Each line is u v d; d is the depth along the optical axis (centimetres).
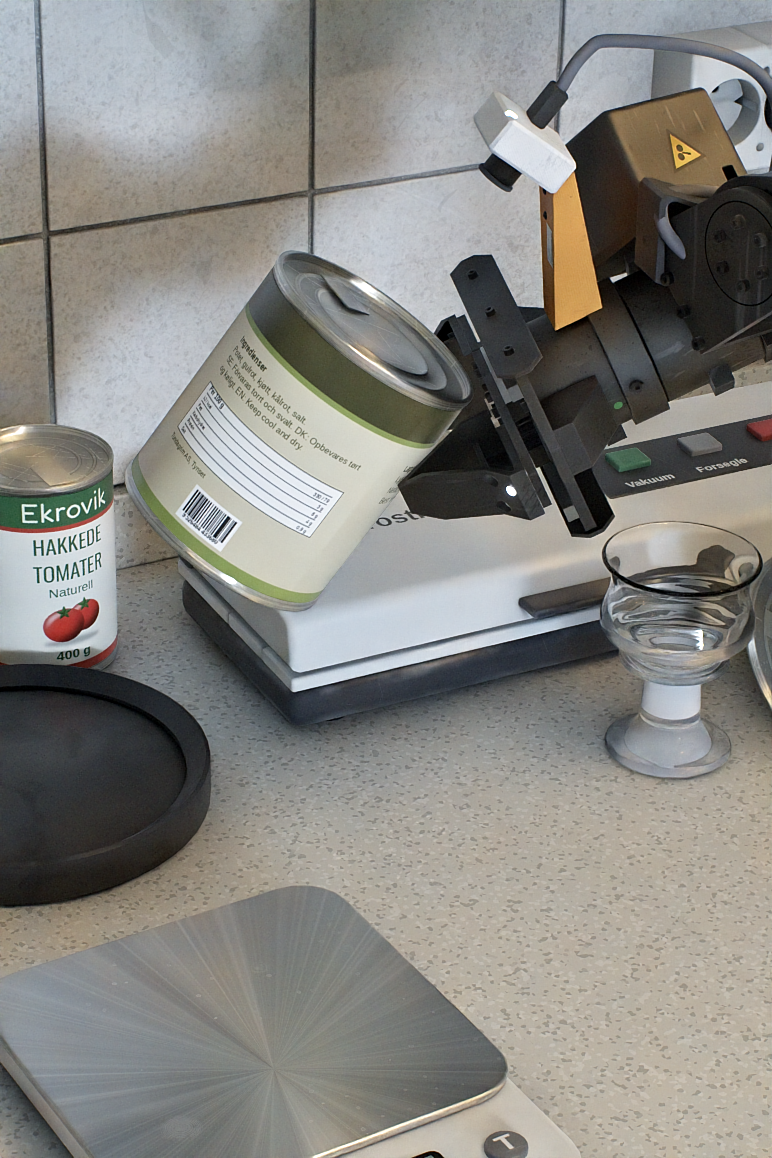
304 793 133.6
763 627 139.4
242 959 117.6
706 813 132.7
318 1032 113.3
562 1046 116.6
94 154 142.8
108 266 145.9
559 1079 114.7
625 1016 118.5
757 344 119.6
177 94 143.5
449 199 153.8
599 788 134.5
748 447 151.7
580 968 121.5
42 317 145.4
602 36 114.6
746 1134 111.8
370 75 148.2
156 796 130.1
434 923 124.3
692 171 118.9
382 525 142.7
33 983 115.8
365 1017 114.2
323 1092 109.9
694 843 130.4
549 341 119.5
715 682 143.6
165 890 126.2
